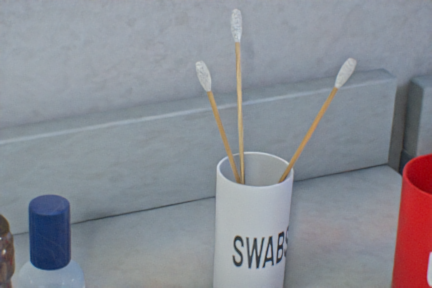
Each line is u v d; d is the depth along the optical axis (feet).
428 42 2.687
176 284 2.240
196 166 2.469
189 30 2.428
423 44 2.684
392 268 2.316
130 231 2.394
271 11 2.488
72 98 2.382
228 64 2.498
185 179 2.471
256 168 2.169
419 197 2.031
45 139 2.303
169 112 2.401
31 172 2.319
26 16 2.273
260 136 2.504
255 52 2.513
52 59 2.331
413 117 2.687
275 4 2.485
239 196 2.063
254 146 2.508
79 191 2.380
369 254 2.356
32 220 1.913
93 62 2.369
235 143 2.486
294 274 2.284
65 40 2.326
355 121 2.590
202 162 2.471
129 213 2.453
